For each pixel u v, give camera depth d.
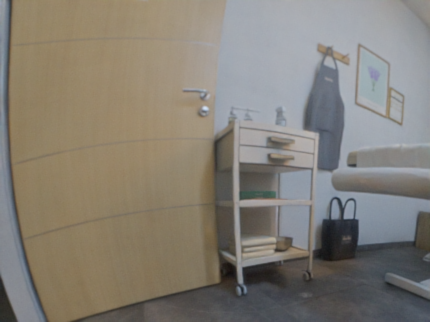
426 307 1.192
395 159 0.771
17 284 0.588
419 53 1.586
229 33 0.778
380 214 2.230
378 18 1.160
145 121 0.716
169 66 0.636
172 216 1.003
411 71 1.651
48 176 0.533
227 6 0.658
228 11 0.683
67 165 0.576
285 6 0.812
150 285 1.061
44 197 0.557
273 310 1.065
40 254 0.629
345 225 1.785
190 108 0.809
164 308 1.021
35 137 0.413
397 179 0.707
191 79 0.733
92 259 0.818
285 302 1.145
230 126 0.833
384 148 0.791
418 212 2.650
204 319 0.956
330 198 1.783
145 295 1.061
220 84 0.939
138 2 0.348
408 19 1.290
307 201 1.194
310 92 1.269
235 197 0.952
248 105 1.098
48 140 0.463
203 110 0.829
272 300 1.160
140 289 1.032
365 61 1.344
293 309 1.084
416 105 1.899
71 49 0.313
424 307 1.190
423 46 1.563
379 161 0.825
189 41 0.610
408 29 1.360
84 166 0.632
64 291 0.764
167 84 0.682
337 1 0.927
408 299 1.270
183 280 1.172
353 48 1.235
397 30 1.315
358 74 1.370
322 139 1.464
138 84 0.602
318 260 1.861
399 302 1.225
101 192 0.735
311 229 1.287
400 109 1.792
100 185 0.719
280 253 1.321
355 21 1.097
